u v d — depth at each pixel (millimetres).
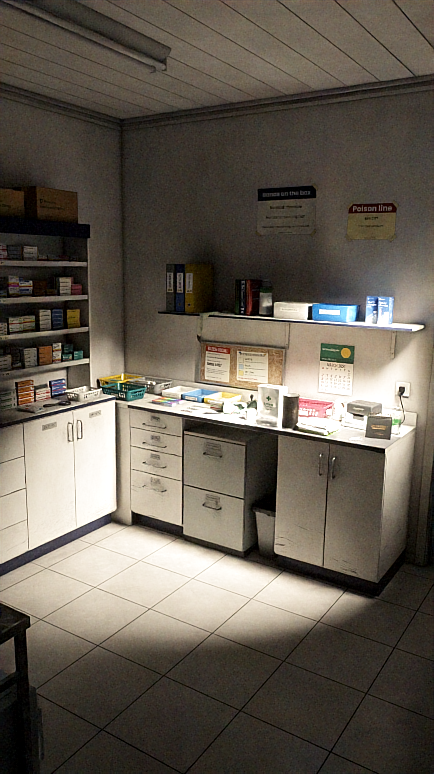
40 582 3658
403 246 3690
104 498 4343
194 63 3325
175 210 4530
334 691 2760
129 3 2574
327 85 3685
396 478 3578
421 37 2897
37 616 3306
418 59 3202
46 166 4129
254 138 4101
